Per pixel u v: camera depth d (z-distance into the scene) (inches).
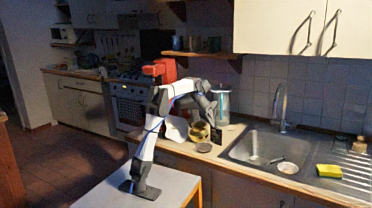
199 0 65.80
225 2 64.01
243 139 59.75
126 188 46.29
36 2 142.72
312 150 53.25
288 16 45.15
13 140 144.10
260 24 48.08
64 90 142.99
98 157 123.07
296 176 45.45
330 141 56.48
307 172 46.63
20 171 115.15
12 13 134.26
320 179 44.85
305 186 43.04
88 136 144.53
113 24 121.57
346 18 40.80
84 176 109.34
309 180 44.30
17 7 135.71
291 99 62.00
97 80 124.63
